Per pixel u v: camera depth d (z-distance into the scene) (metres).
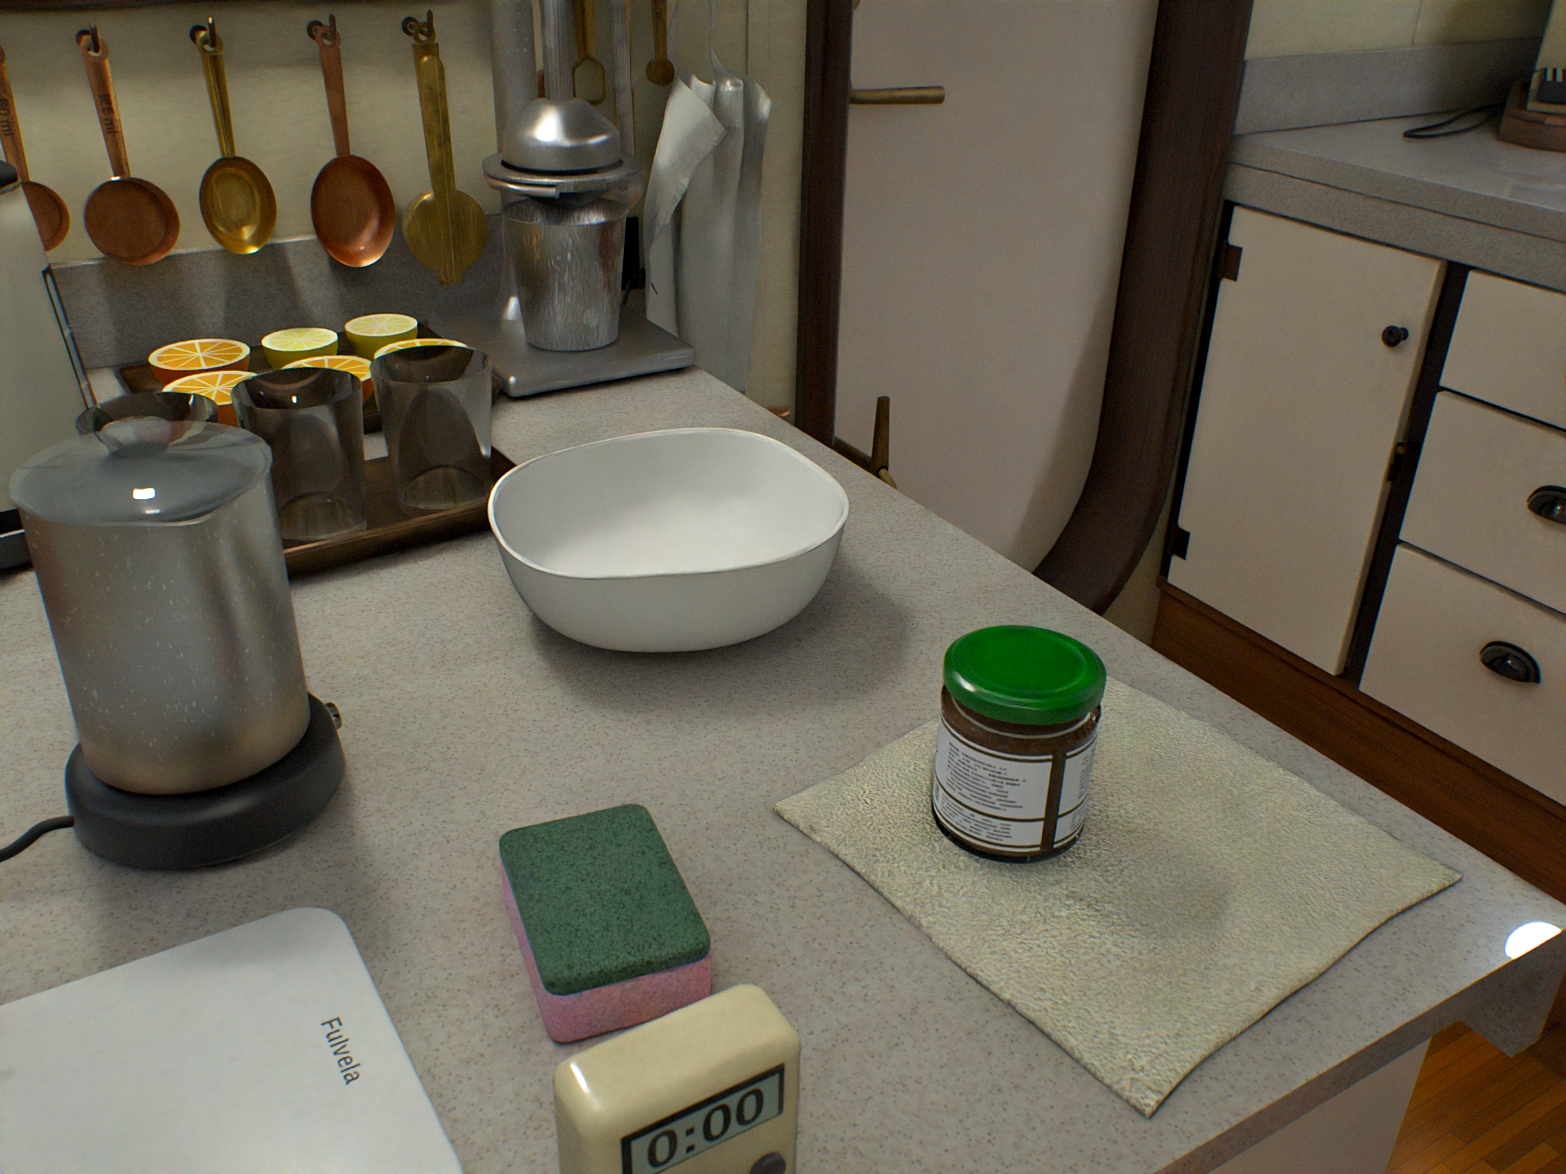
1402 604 1.675
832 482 0.800
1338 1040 0.525
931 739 0.690
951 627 0.796
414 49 1.151
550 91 1.069
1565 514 1.453
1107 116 1.760
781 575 0.718
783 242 1.463
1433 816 1.743
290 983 0.515
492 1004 0.532
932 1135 0.482
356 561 0.847
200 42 1.066
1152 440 1.916
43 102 1.059
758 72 1.361
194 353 1.072
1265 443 1.797
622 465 0.859
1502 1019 0.616
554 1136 0.478
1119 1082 0.500
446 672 0.742
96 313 1.128
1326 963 0.556
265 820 0.596
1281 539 1.812
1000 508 1.961
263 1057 0.483
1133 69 1.749
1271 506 1.813
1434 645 1.650
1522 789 1.611
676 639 0.727
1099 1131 0.485
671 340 1.174
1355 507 1.701
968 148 1.666
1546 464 1.479
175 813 0.580
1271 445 1.790
